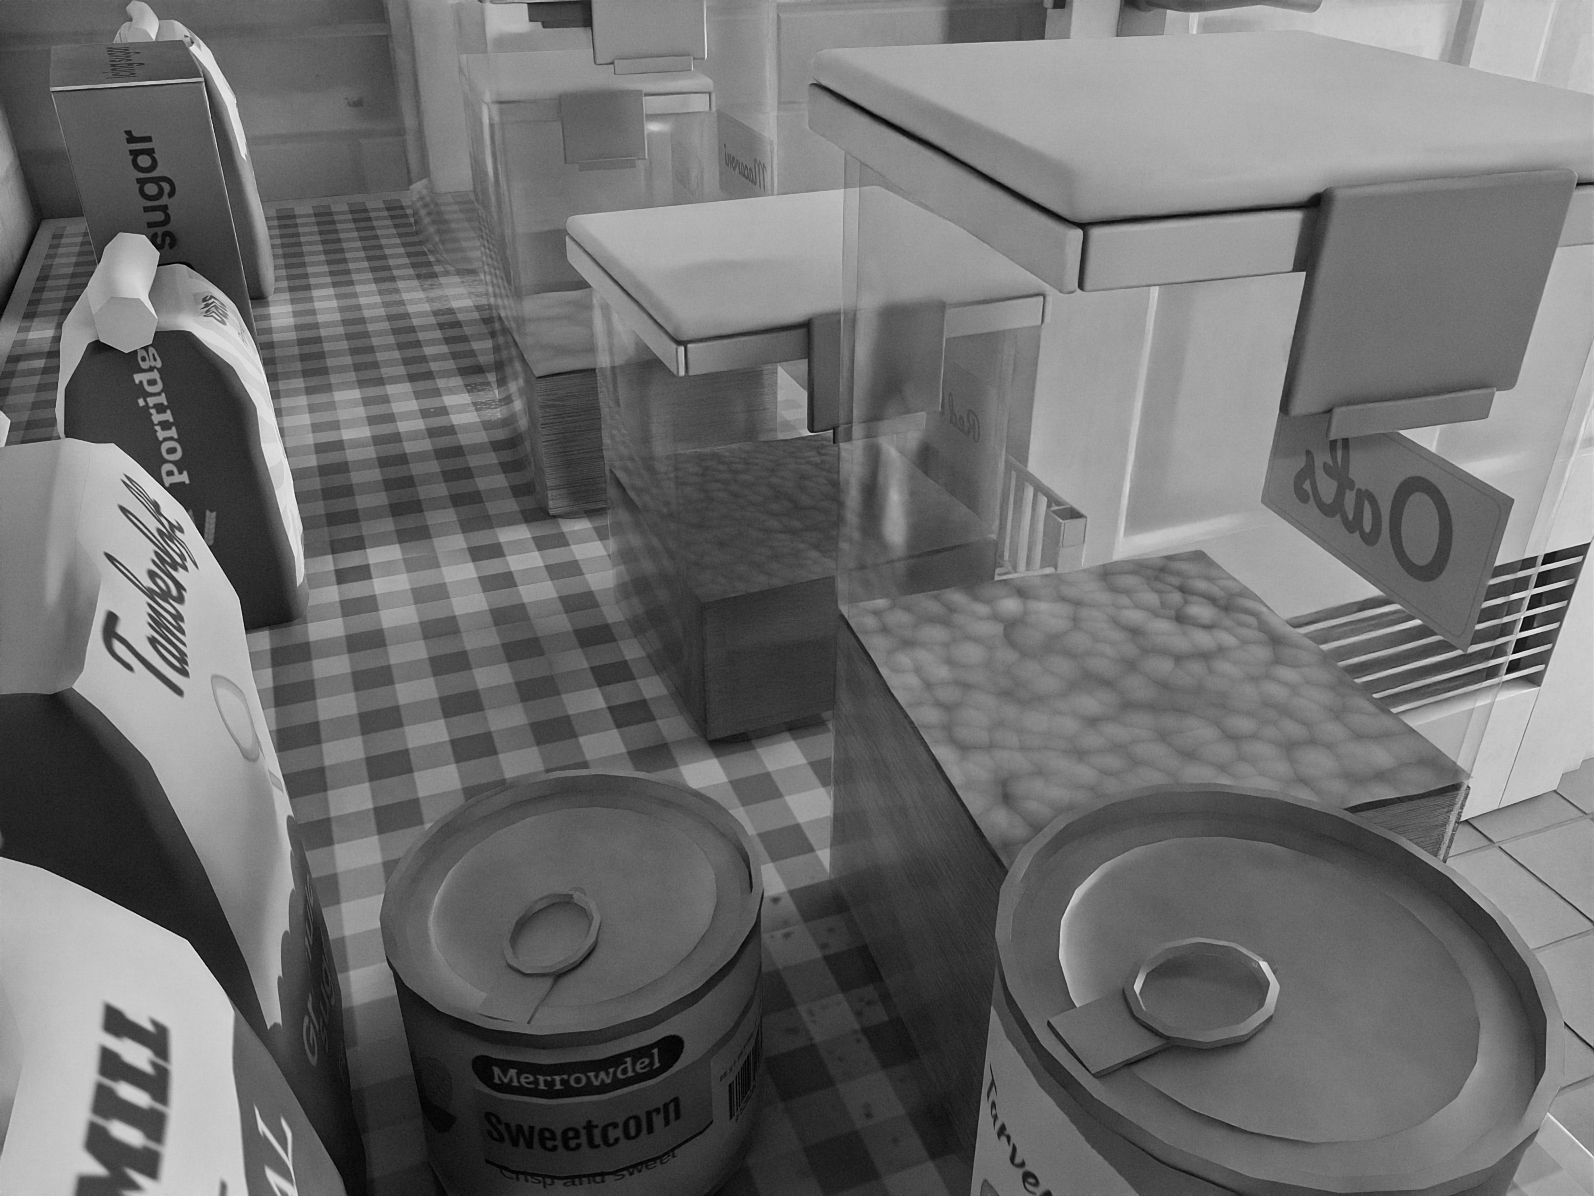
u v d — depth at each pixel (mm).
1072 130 187
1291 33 274
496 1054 238
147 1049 121
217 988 141
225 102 723
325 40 955
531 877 273
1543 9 1115
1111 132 186
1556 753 1698
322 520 537
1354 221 173
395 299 783
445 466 583
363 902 349
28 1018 113
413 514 542
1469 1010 182
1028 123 191
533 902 263
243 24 932
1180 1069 173
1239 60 243
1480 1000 184
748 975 261
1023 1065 180
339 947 335
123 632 192
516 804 293
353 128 989
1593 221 190
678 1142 259
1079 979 187
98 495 216
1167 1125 166
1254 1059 175
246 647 255
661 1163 259
